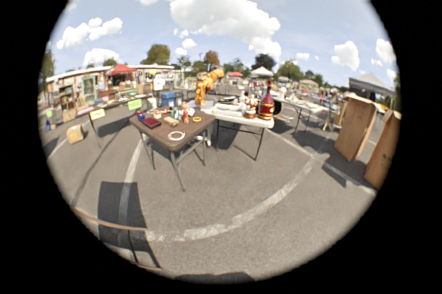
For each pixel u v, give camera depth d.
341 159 0.809
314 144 1.477
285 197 0.664
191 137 0.700
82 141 0.775
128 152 1.158
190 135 0.688
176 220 0.462
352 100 0.841
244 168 1.195
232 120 1.044
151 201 0.579
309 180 0.766
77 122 1.180
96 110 0.910
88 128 1.247
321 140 1.546
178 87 3.549
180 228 0.389
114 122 1.949
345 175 0.481
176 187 0.842
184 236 0.317
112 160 0.862
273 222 0.421
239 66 37.054
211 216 0.561
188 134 0.688
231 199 0.756
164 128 0.733
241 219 0.522
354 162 0.541
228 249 0.221
